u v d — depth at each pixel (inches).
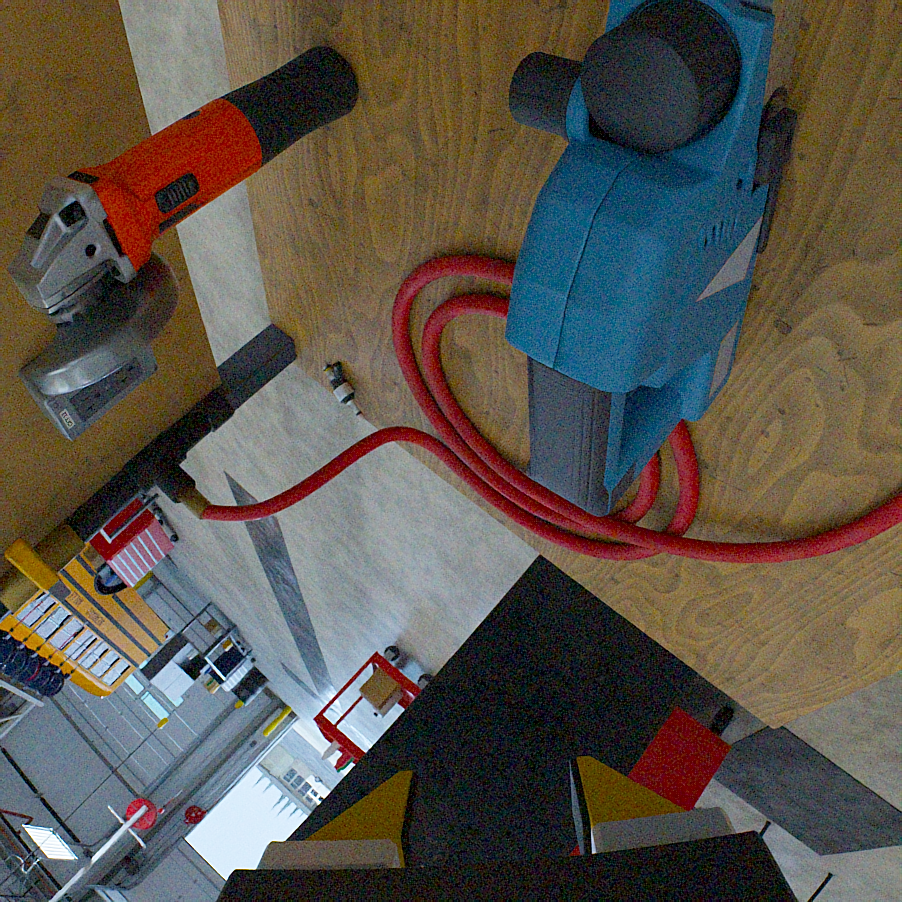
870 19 10.54
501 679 76.25
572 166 11.66
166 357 29.05
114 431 28.95
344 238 26.24
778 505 20.28
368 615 221.25
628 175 11.23
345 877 5.33
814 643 23.25
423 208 22.21
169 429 32.02
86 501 29.93
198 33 82.41
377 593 196.43
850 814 103.20
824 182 13.22
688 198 10.93
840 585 20.54
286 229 28.54
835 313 15.02
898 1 10.03
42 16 16.25
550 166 17.81
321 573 225.43
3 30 15.64
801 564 21.19
